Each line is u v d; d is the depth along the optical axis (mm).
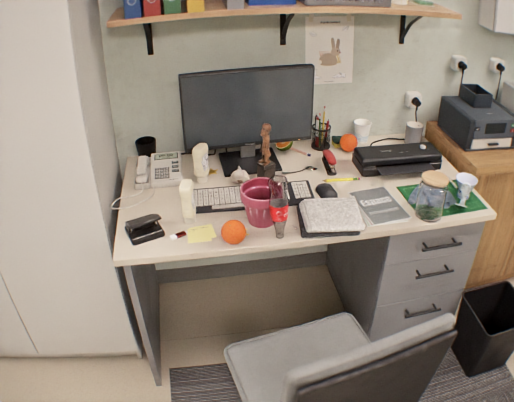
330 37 1880
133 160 1983
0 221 1488
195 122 1775
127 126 1944
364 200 1690
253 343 1492
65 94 1308
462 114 1864
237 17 1780
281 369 1389
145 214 1642
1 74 1229
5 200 1450
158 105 1920
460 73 2053
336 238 1523
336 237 1520
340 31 1872
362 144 2078
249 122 1822
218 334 2118
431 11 1579
